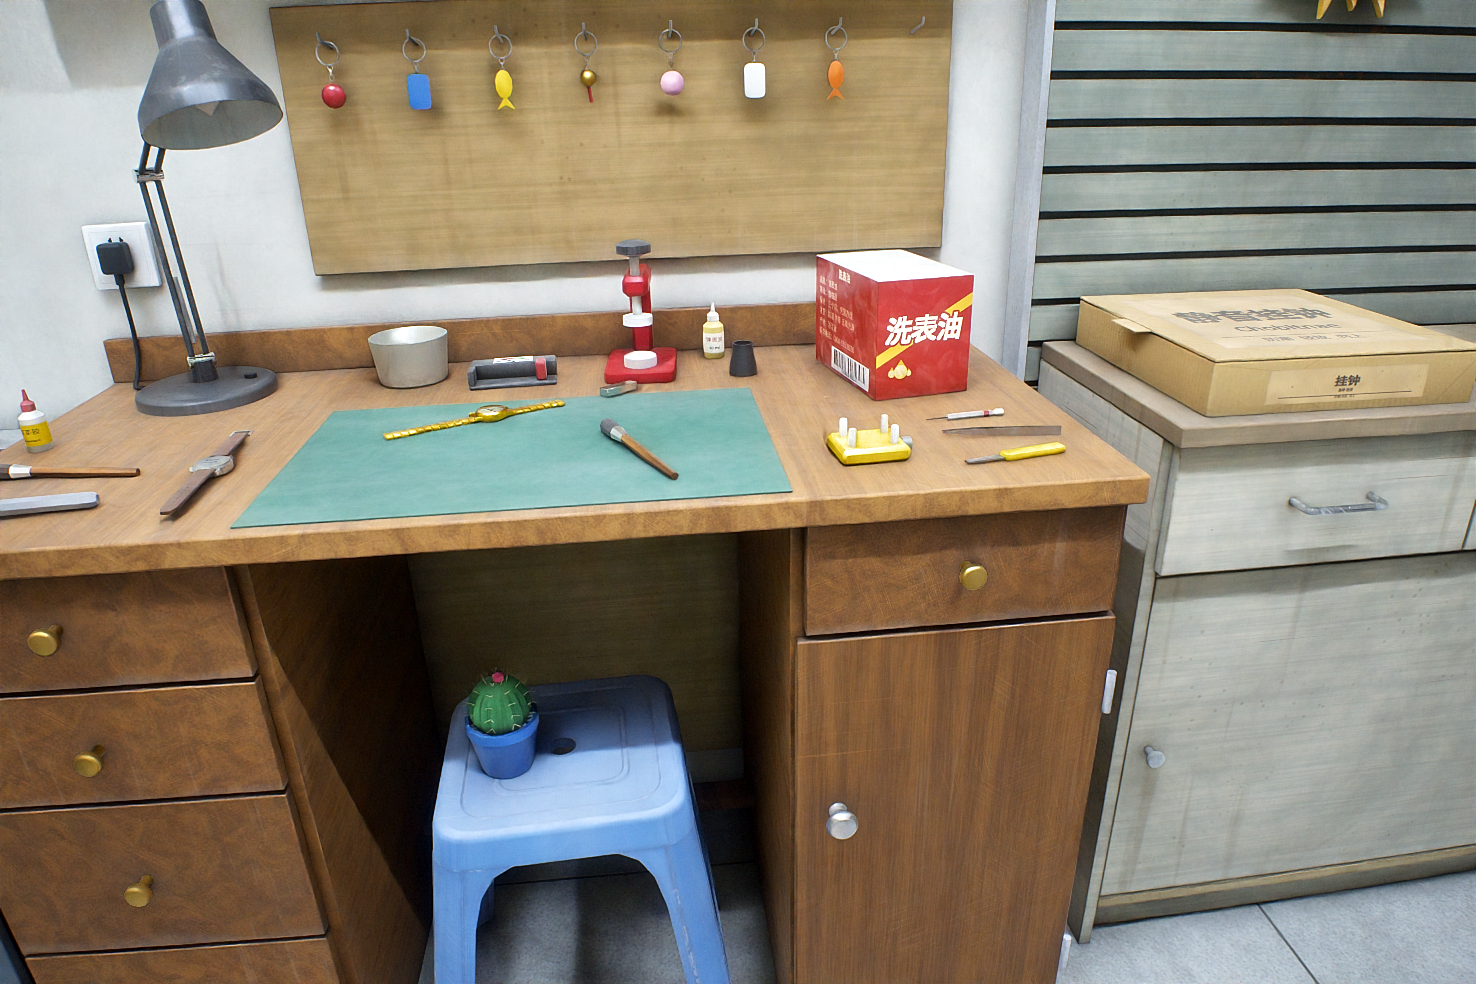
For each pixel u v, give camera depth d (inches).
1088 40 47.47
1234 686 47.06
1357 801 51.27
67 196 47.22
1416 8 48.43
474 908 38.53
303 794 37.88
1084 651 38.38
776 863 47.73
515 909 56.49
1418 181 52.13
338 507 33.75
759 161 49.73
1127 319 46.66
